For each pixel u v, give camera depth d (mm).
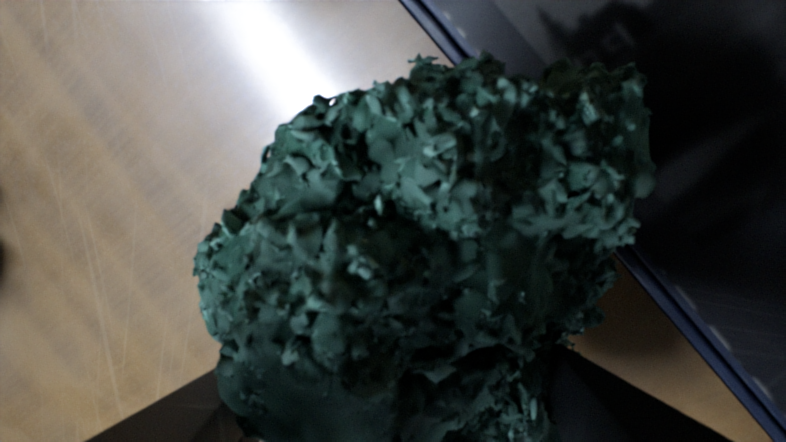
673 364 153
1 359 241
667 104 121
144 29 170
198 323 201
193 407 90
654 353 154
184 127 177
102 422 234
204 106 173
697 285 131
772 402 134
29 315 227
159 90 176
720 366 137
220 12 161
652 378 157
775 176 119
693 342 137
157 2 166
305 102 162
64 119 190
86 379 228
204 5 162
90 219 201
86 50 179
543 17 123
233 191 179
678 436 82
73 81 184
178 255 194
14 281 223
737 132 119
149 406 90
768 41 112
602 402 92
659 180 126
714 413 154
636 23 118
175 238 192
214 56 166
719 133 120
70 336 223
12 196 209
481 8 126
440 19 130
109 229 200
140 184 189
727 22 113
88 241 204
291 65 160
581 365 104
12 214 212
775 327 129
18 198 208
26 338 232
